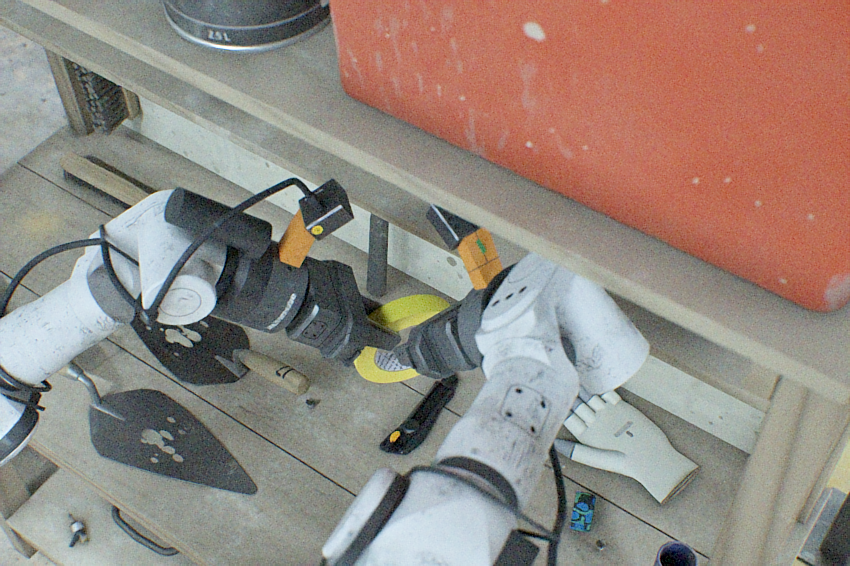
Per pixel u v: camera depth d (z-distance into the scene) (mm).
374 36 791
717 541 898
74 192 1878
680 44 635
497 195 792
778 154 647
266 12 873
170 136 1913
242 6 866
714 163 681
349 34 806
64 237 1812
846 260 673
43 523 2254
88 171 1850
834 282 690
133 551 2211
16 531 2260
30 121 3289
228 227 1023
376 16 775
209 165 1898
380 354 1250
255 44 894
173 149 1936
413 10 749
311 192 1033
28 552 2374
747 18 597
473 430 790
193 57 897
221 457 1541
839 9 562
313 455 1543
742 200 687
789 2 576
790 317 718
